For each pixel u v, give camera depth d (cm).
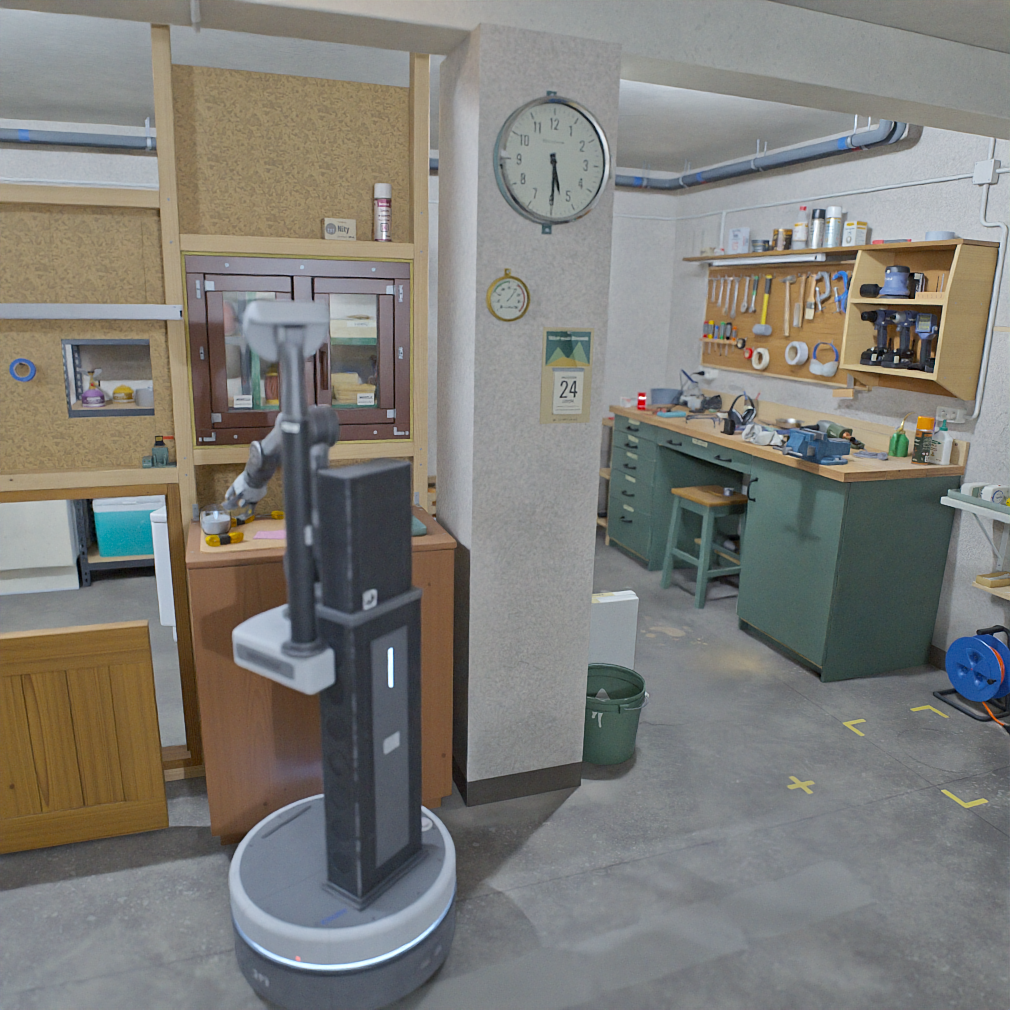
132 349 428.1
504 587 225.4
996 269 303.3
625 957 184.3
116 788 214.6
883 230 355.4
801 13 220.5
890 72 234.8
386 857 170.1
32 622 362.6
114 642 204.6
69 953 179.1
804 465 321.9
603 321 215.7
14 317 201.1
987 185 302.7
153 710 212.3
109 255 212.6
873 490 309.4
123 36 259.5
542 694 238.6
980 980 177.8
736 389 467.8
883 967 181.9
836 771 262.5
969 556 323.5
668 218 512.5
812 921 196.1
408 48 207.6
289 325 135.8
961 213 316.3
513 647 231.2
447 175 219.7
